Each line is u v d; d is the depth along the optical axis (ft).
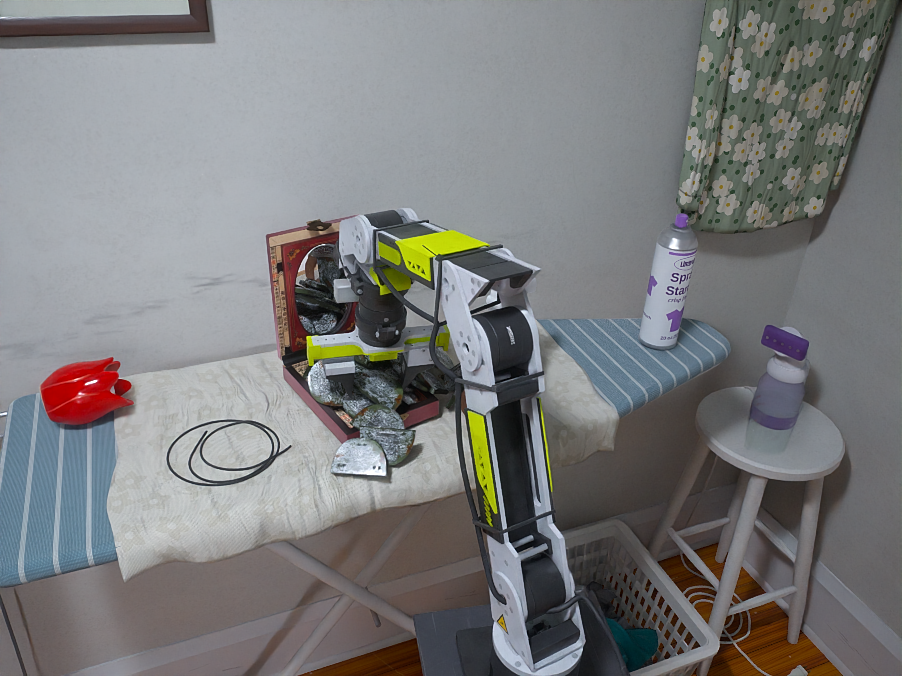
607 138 4.500
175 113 3.541
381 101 3.878
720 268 5.393
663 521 6.056
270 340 4.319
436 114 4.024
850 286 5.325
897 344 5.057
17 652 4.451
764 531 6.078
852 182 5.172
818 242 5.518
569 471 5.869
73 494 3.148
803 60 4.458
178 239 3.837
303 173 3.911
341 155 3.939
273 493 3.165
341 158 3.947
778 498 6.339
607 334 4.417
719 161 4.665
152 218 3.738
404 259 2.562
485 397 2.321
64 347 3.892
